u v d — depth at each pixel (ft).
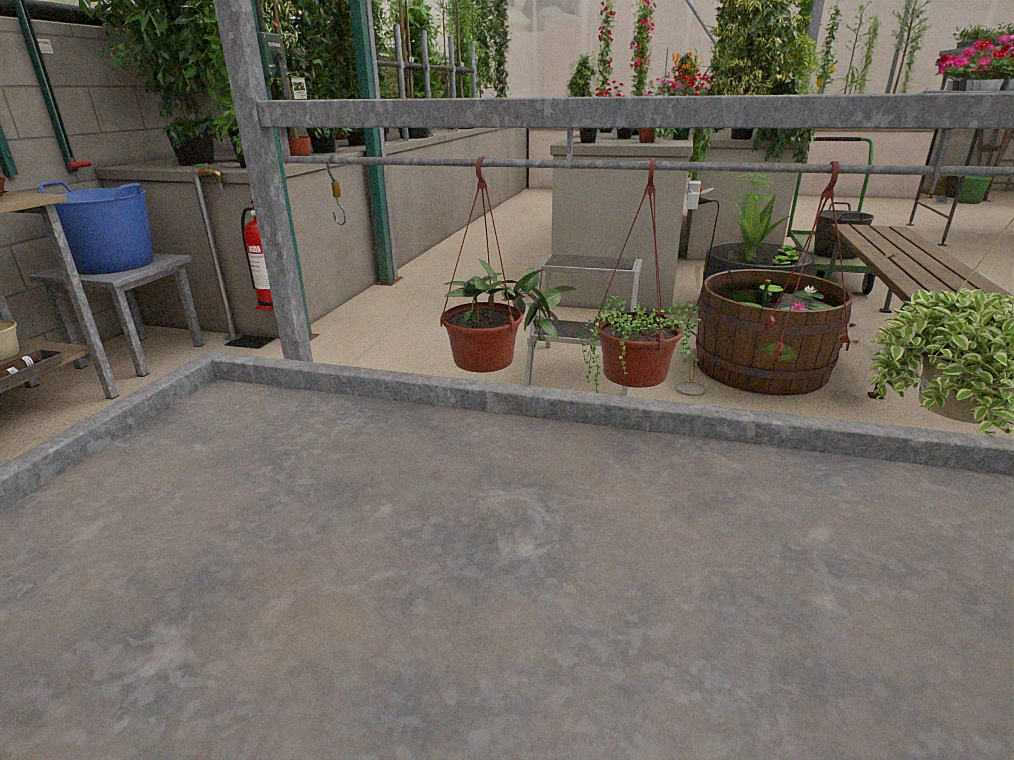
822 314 7.257
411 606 1.680
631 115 2.714
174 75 8.651
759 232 9.647
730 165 2.725
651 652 1.534
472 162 3.023
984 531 1.930
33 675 1.496
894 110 2.452
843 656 1.516
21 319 8.471
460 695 1.431
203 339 9.827
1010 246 14.699
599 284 10.708
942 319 2.714
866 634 1.575
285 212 3.491
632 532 1.947
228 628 1.619
